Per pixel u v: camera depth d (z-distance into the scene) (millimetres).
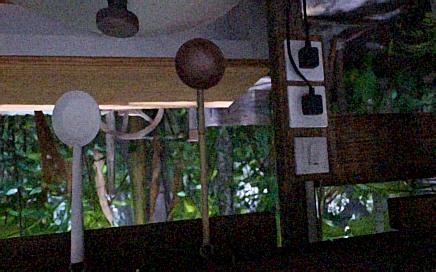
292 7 571
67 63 654
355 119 593
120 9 216
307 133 528
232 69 738
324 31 2270
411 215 470
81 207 321
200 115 364
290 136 519
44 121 1502
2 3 922
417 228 471
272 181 4040
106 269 352
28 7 263
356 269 373
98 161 2688
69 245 344
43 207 6015
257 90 2647
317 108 500
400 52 2903
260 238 403
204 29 1033
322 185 545
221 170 3516
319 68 538
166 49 714
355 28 2540
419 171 619
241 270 387
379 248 444
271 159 4018
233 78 831
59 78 750
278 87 531
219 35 1041
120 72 720
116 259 355
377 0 2063
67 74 717
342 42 2870
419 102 2519
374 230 4088
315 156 509
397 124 618
